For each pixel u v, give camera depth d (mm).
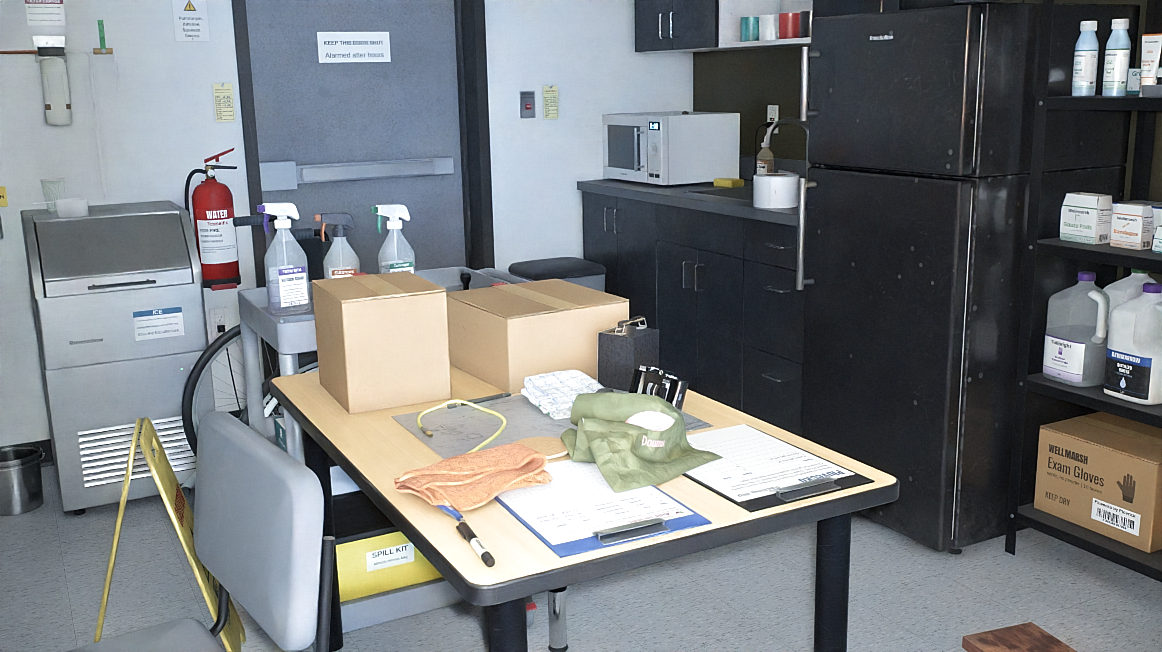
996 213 2902
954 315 2900
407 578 2701
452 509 1532
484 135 4597
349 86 4474
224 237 4026
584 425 1681
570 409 1967
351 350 1992
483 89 4558
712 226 3996
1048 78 2822
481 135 4591
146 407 3570
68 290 3391
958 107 2791
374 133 4559
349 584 2629
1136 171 3103
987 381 3006
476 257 4775
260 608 1627
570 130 4794
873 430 3220
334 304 2019
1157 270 2622
